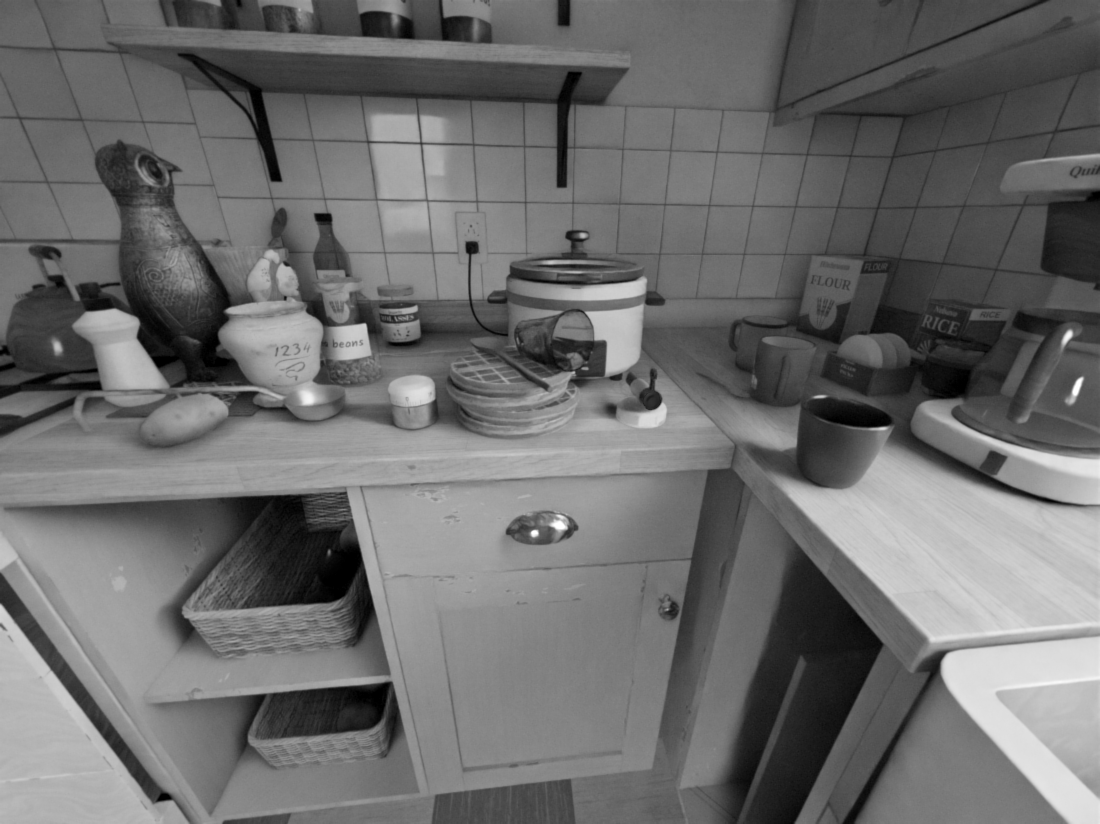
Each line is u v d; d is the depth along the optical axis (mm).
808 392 720
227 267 667
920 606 323
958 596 332
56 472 474
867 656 538
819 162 999
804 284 1121
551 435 567
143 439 502
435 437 558
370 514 558
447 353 890
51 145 843
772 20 882
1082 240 407
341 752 860
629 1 845
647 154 956
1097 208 391
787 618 667
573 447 539
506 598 647
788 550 603
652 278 1074
